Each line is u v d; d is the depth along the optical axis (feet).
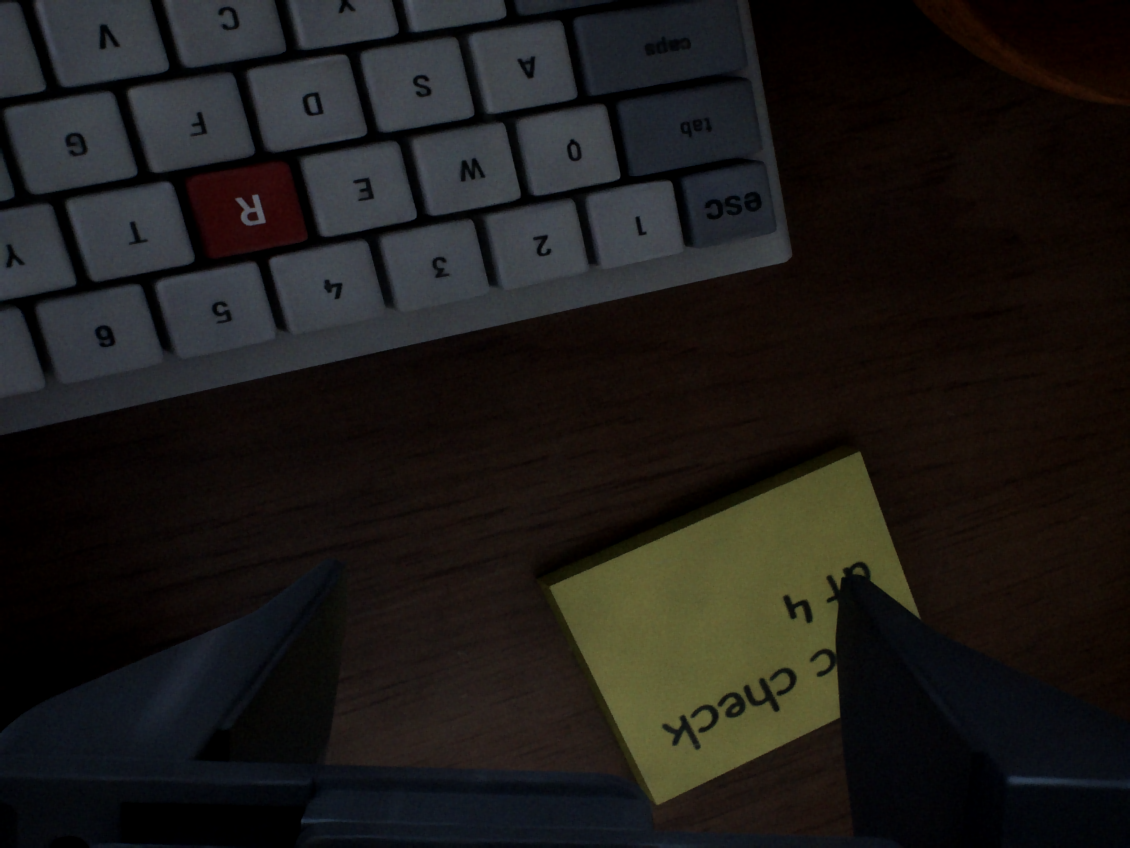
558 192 1.158
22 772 0.572
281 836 0.583
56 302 1.022
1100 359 1.484
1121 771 0.603
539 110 1.128
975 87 1.343
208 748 0.608
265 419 1.201
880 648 0.752
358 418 1.228
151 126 1.016
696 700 1.407
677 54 1.134
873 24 1.289
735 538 1.369
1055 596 1.554
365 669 1.297
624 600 1.347
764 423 1.367
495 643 1.335
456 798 0.574
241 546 1.225
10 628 1.177
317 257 1.075
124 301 1.036
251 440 1.202
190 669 0.676
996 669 0.706
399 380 1.231
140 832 0.583
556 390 1.284
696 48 1.138
